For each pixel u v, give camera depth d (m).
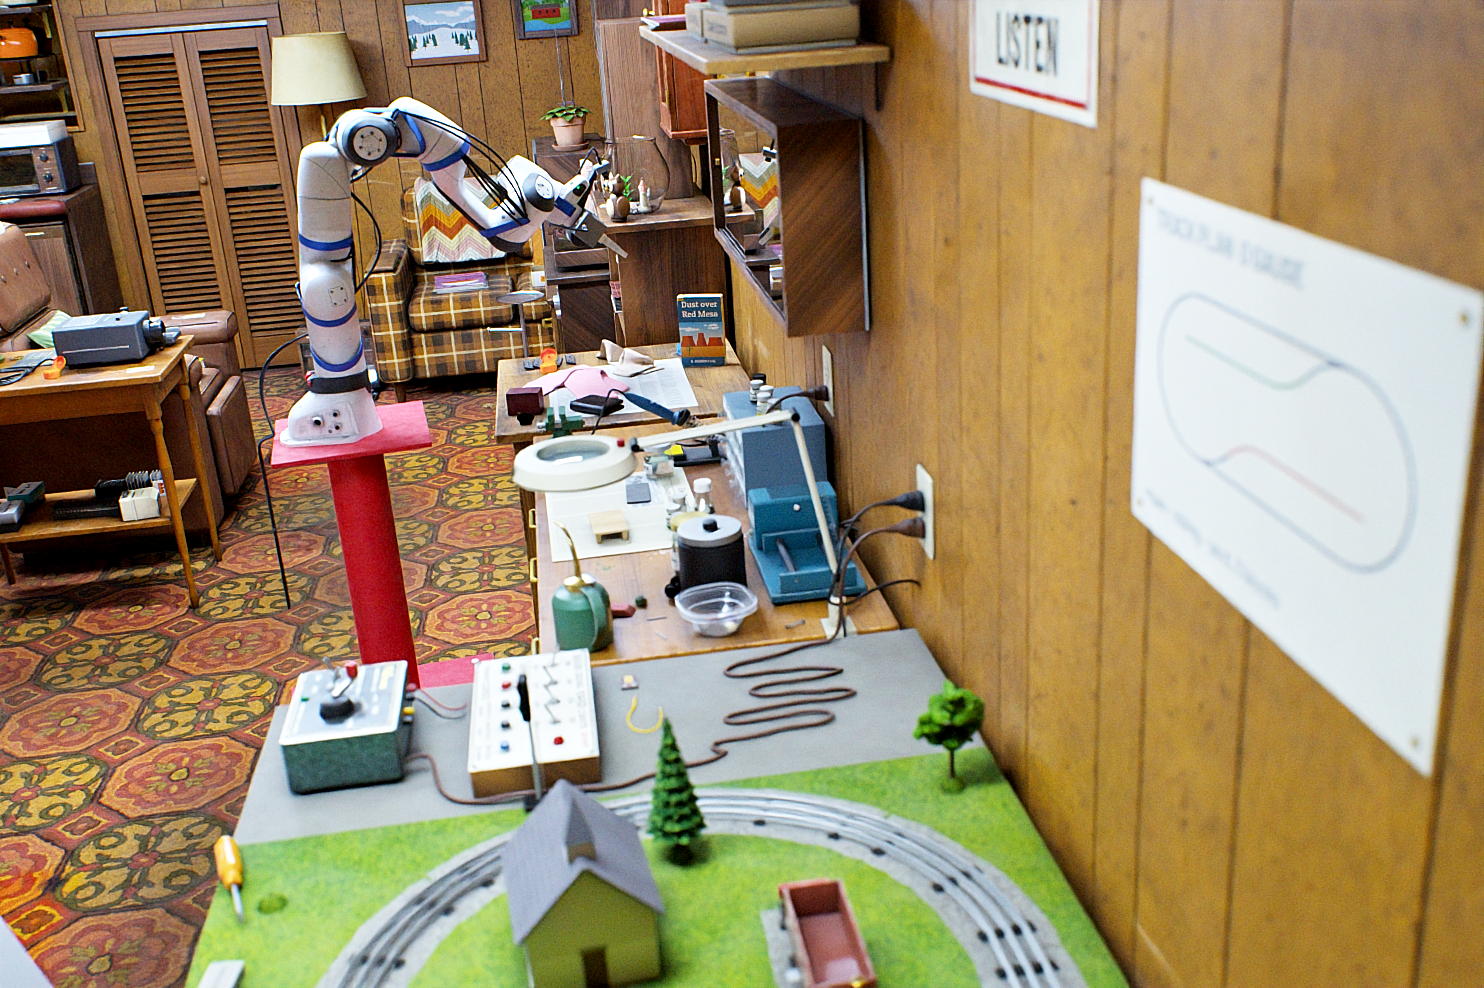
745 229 2.515
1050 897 1.454
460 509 4.888
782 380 3.138
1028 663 1.581
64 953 2.767
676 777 1.515
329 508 4.980
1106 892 1.409
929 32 1.696
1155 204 1.119
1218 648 1.096
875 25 1.954
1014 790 1.690
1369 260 0.835
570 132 5.218
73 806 3.265
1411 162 0.786
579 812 1.322
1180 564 1.149
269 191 6.532
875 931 1.422
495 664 1.928
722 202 2.868
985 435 1.649
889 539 2.225
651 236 3.767
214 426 4.728
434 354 6.043
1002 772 1.733
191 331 5.042
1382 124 0.809
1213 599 1.095
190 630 4.114
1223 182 1.005
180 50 6.269
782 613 2.203
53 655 4.017
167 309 6.636
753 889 1.498
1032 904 1.445
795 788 1.671
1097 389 1.286
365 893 1.535
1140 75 1.122
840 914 1.387
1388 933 0.897
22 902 2.931
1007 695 1.676
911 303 1.925
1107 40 1.179
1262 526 1.002
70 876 3.007
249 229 6.575
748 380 3.433
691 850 1.563
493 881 1.534
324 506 5.002
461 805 1.684
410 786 1.730
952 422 1.785
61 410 4.006
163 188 6.451
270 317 6.726
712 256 3.807
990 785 1.651
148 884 2.962
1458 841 0.812
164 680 3.828
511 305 6.013
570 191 3.342
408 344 6.002
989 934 1.399
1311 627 0.949
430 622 4.059
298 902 1.528
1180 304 1.094
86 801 3.281
